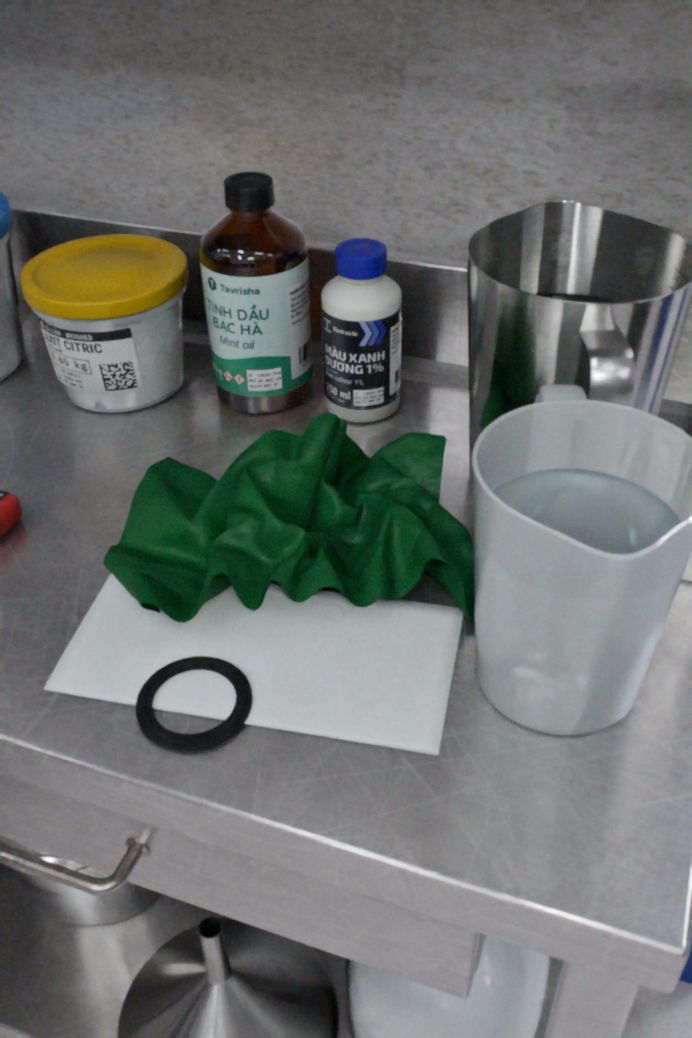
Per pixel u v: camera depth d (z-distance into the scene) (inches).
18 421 31.36
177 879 25.08
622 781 20.27
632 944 17.71
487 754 20.88
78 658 23.11
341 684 22.34
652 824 19.46
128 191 35.16
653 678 22.45
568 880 18.55
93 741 21.33
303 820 19.69
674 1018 50.89
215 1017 40.20
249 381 30.52
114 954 46.06
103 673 22.75
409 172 31.10
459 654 23.15
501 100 28.80
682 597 24.51
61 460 29.63
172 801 20.41
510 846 19.14
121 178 34.94
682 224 29.10
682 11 25.80
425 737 21.17
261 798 20.12
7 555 26.23
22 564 25.94
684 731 21.24
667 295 22.28
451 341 32.13
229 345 29.95
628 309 22.13
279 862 20.37
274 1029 40.97
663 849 19.02
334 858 19.51
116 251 31.59
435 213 31.62
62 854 26.61
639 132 27.99
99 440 30.43
